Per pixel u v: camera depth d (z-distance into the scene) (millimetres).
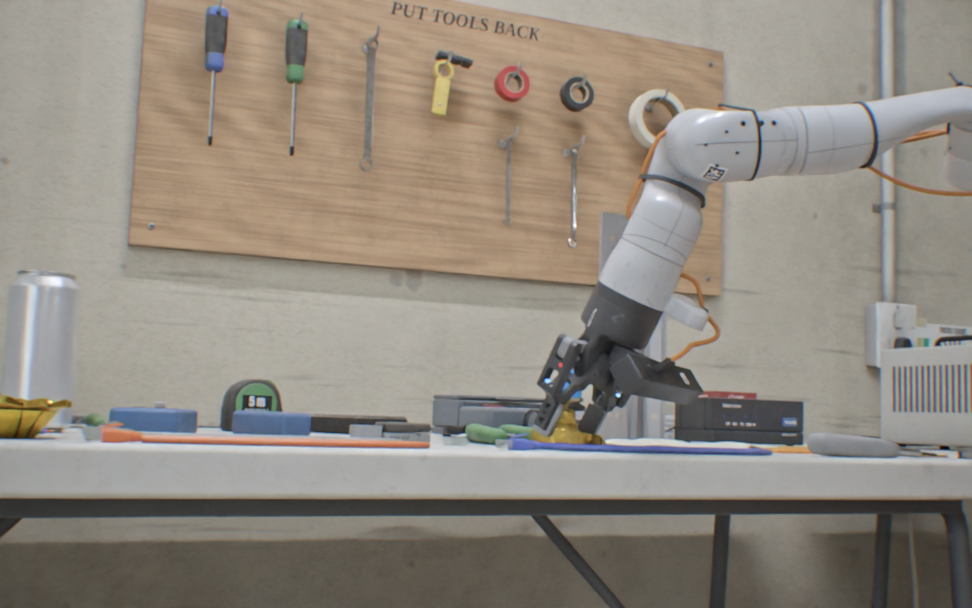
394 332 1685
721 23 1982
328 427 1383
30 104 1507
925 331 2104
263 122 1614
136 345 1534
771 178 1995
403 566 1658
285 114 1628
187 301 1567
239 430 1184
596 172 1830
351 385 1651
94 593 1484
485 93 1762
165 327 1552
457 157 1732
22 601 1449
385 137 1688
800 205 2016
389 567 1649
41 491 789
